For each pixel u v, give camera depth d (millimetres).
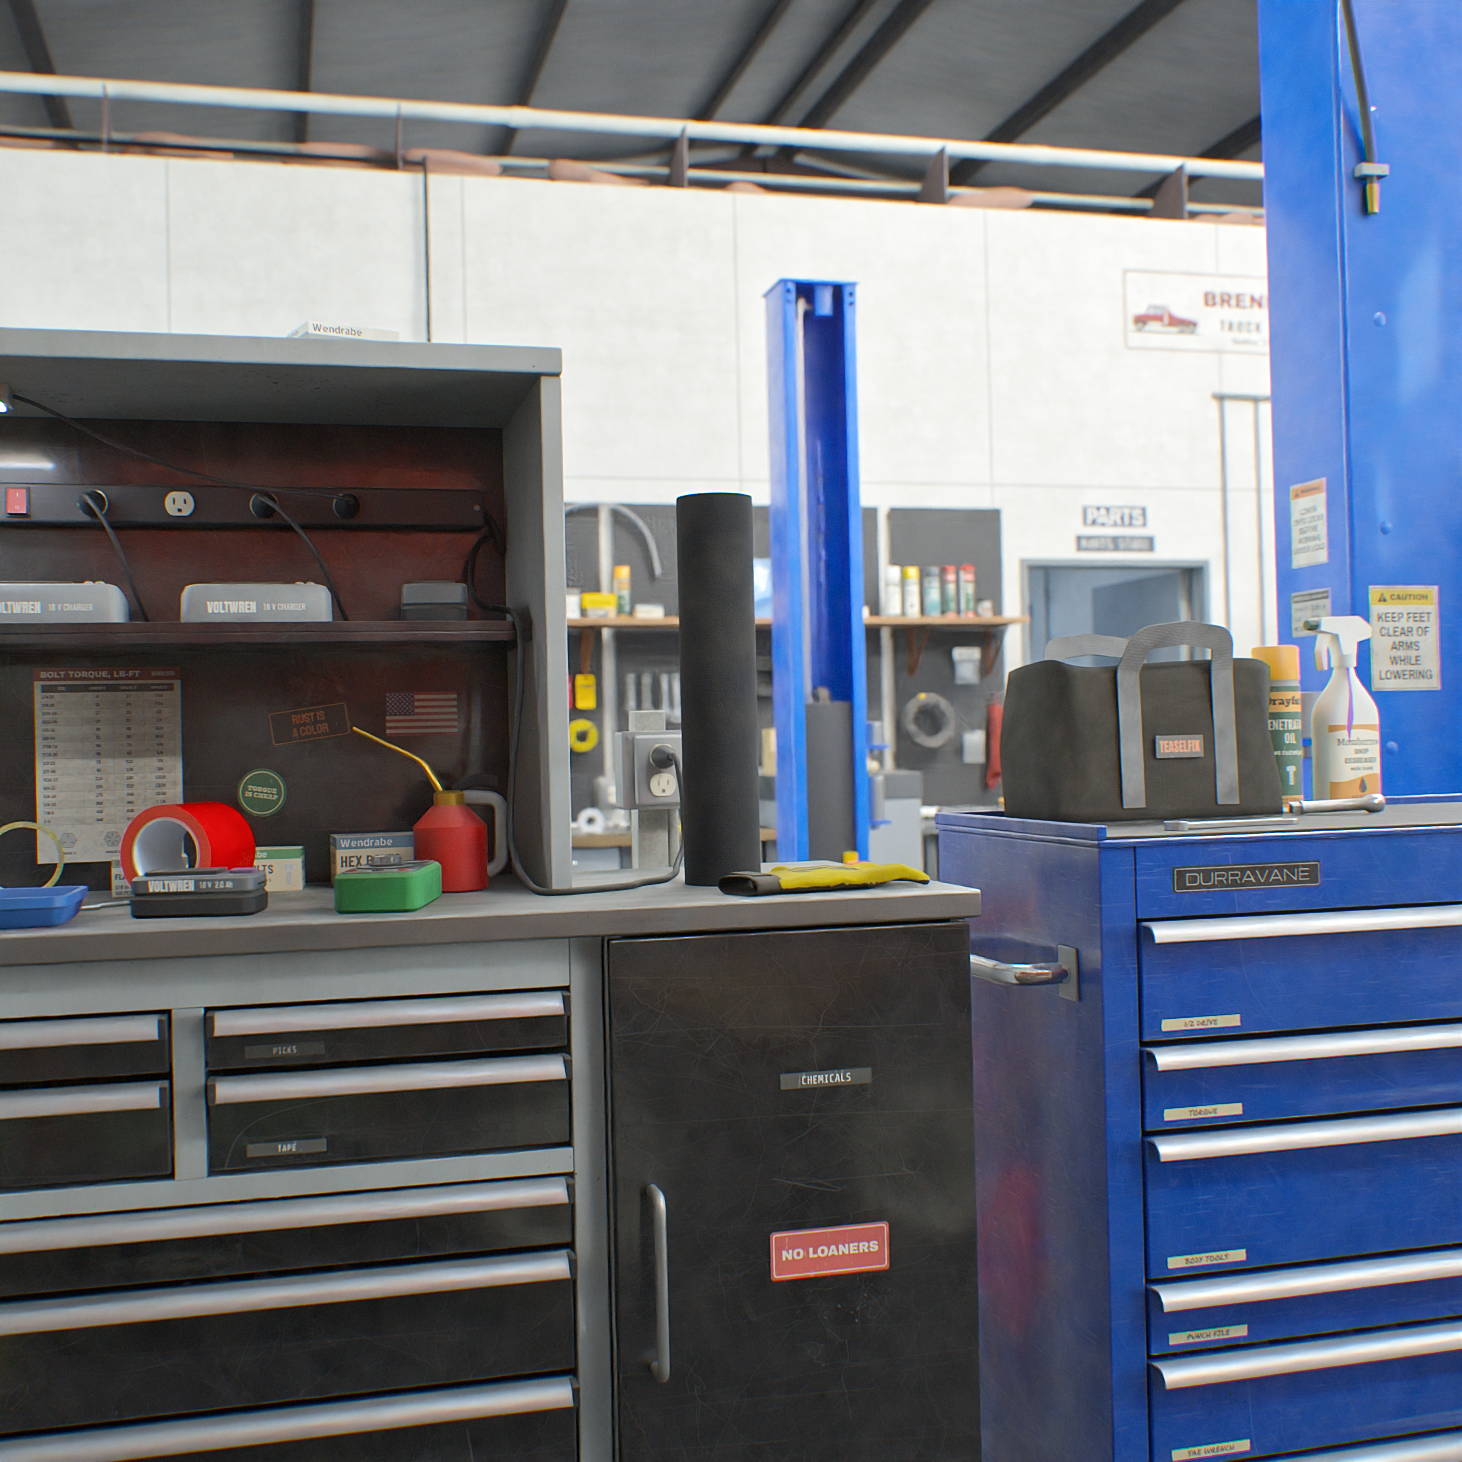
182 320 6971
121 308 6910
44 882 2040
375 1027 1660
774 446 5806
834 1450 1756
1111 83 11257
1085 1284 1913
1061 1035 1961
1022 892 2056
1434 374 2766
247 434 2110
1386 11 2755
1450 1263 1943
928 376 7808
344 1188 1652
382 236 7184
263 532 2113
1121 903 1870
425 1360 1667
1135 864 1875
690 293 7525
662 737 2226
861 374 7725
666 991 1719
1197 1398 1882
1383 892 1954
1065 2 10264
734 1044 1736
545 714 1890
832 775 5723
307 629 1907
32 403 1880
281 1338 1632
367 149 7345
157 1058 1607
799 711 5674
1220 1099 1895
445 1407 1649
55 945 1567
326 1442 1641
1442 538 2764
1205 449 8168
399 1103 1664
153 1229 1581
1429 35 2775
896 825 7032
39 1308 1562
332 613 2133
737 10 10319
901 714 7721
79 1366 1585
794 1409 1746
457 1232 1677
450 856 1907
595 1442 1710
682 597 1941
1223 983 1898
